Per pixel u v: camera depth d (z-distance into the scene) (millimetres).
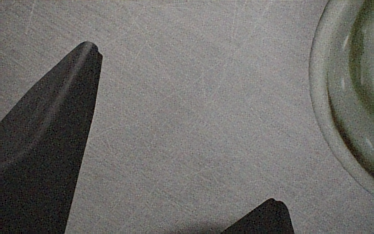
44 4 280
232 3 263
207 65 277
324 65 238
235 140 291
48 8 281
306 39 263
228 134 290
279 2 258
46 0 279
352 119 253
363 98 253
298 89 273
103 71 289
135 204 318
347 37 239
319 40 234
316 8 256
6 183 91
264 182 297
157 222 320
